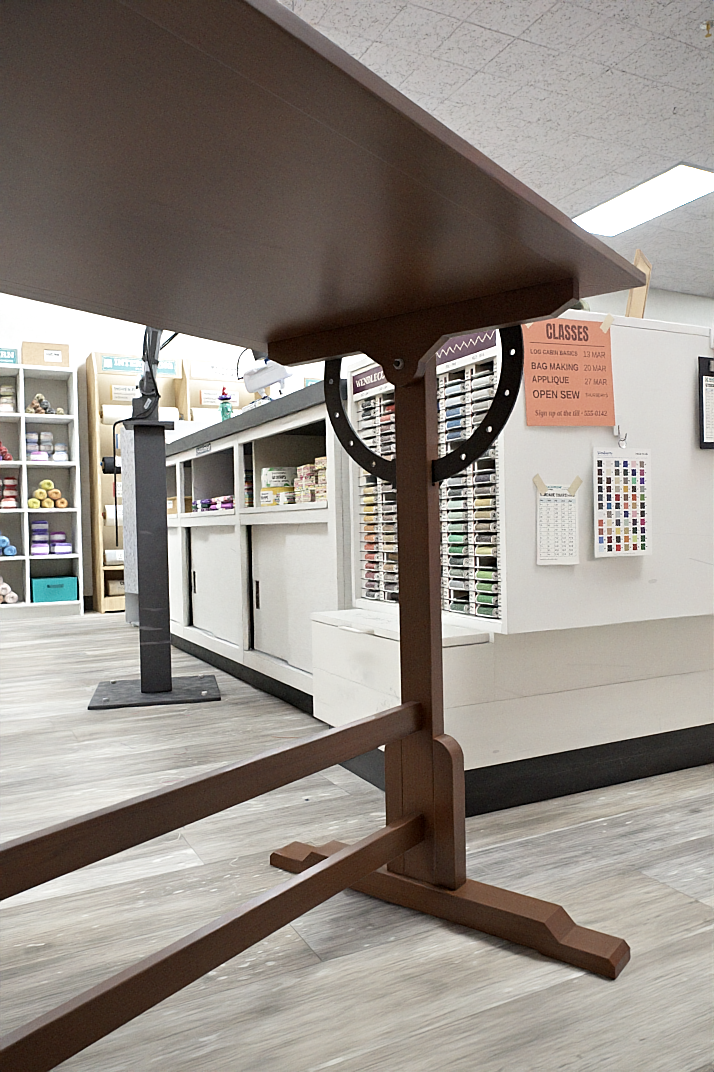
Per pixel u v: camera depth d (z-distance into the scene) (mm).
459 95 4267
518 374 1039
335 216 750
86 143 598
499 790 1525
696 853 1313
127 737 2125
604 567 1549
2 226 757
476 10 3564
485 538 1509
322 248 836
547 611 1486
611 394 1549
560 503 1496
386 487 1844
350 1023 887
